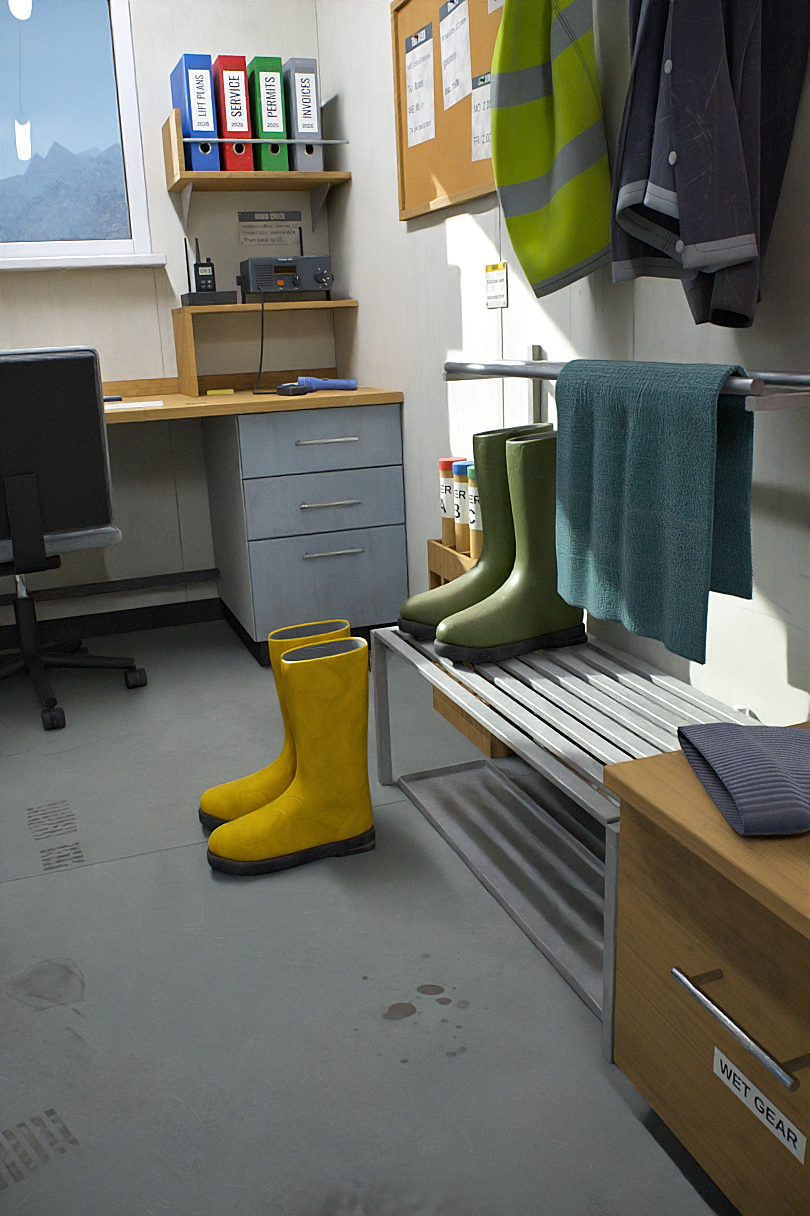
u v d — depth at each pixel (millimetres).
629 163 1264
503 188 1639
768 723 1445
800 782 921
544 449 1672
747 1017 912
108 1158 1131
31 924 1604
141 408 2496
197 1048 1308
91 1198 1076
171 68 2841
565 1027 1319
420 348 2522
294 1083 1239
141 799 2030
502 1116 1172
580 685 1611
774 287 1312
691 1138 1031
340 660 1663
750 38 1182
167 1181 1097
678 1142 1120
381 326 2771
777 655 1408
